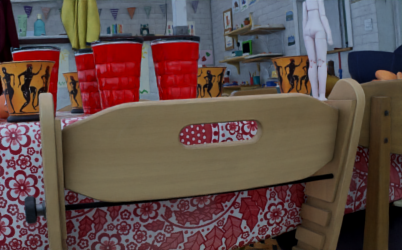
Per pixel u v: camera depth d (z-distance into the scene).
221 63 6.487
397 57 1.250
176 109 0.569
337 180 0.688
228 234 0.753
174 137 0.578
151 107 0.563
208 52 6.725
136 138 0.570
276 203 0.774
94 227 0.694
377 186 0.746
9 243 0.657
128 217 0.706
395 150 0.763
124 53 0.896
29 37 2.676
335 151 0.687
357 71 1.317
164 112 0.567
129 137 0.569
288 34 4.730
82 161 0.573
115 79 0.897
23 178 0.664
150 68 2.844
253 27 4.917
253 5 5.459
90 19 2.593
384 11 3.457
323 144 0.669
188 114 0.574
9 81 0.793
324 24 0.969
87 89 1.069
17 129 0.667
